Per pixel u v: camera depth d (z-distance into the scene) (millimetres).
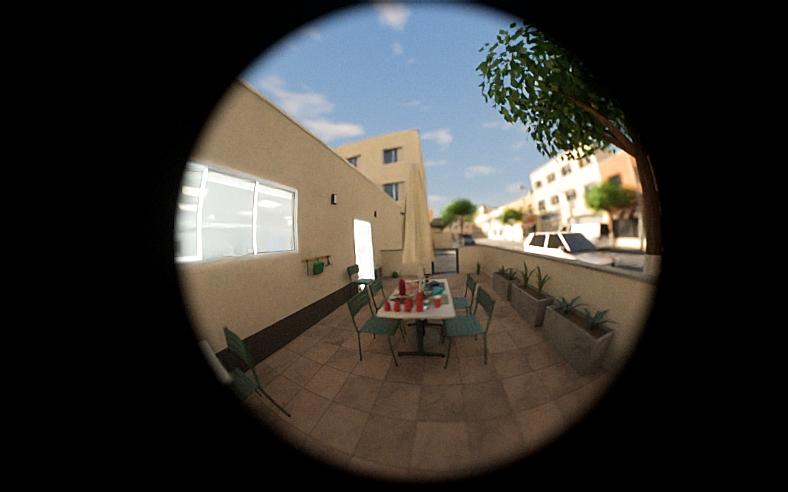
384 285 4493
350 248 3626
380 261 5679
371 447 417
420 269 1798
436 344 1689
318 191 2459
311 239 2291
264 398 497
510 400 708
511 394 765
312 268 2261
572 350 819
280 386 714
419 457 365
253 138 980
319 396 777
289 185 1756
